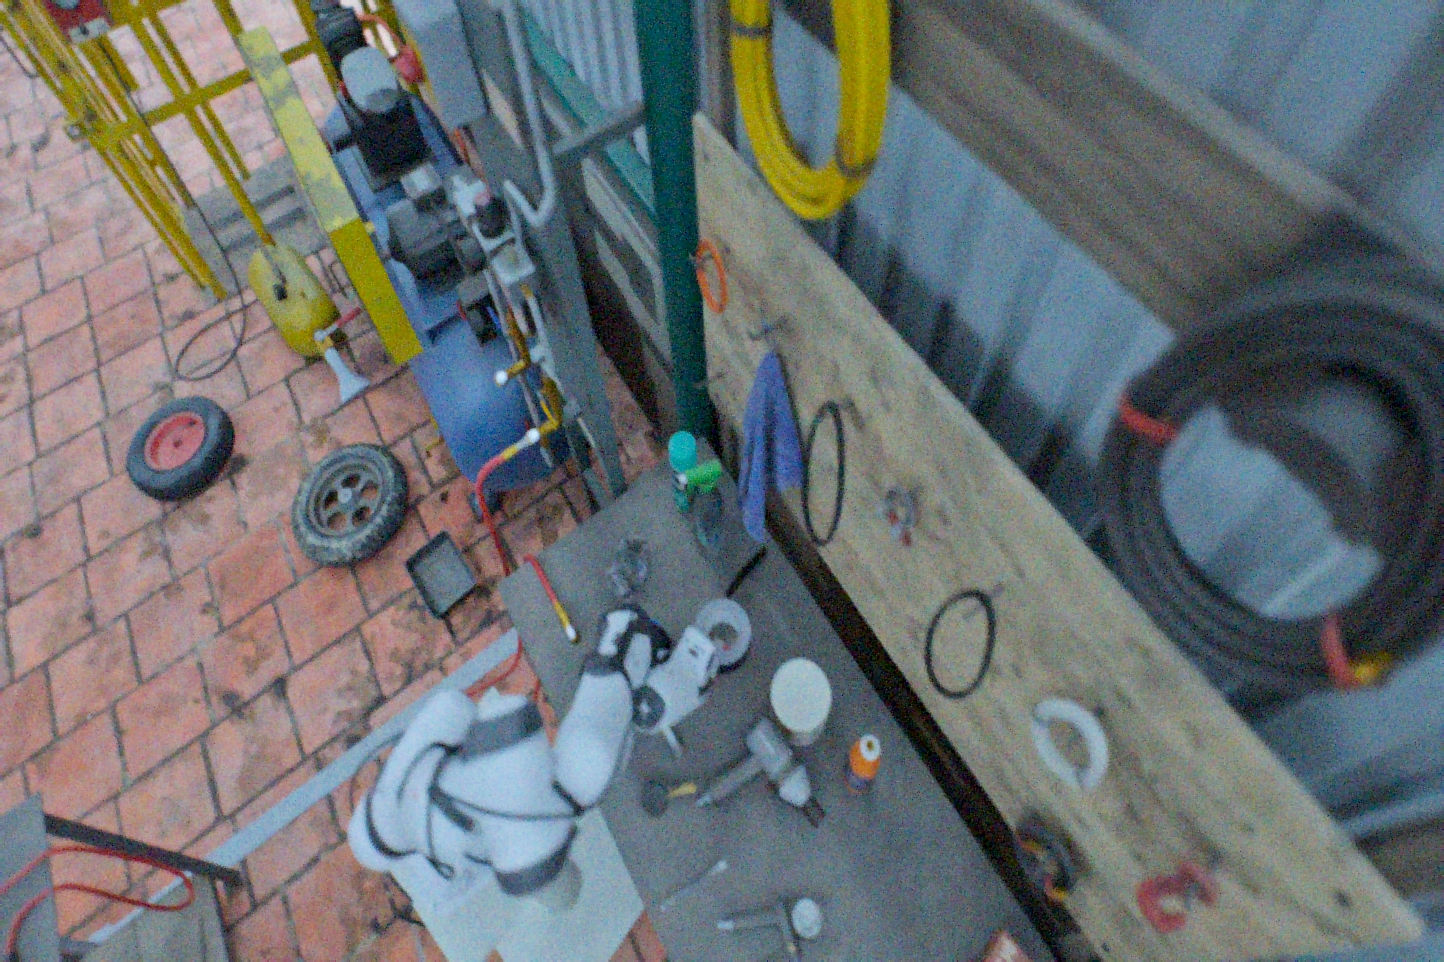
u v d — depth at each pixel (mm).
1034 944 1342
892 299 1323
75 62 3001
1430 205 596
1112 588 800
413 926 2152
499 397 2160
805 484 1321
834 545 1426
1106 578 806
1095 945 1181
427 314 2218
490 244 1328
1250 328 507
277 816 2294
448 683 2470
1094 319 932
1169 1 698
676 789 1467
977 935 1351
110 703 2480
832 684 1568
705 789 1480
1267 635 606
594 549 1729
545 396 2228
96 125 2659
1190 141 543
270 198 3565
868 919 1367
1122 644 817
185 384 3090
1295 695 918
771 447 1431
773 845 1429
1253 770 727
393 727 2409
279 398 3041
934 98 743
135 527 2784
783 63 1272
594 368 1486
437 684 2476
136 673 2526
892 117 1091
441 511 2777
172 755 2396
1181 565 668
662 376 2493
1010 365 1131
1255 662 625
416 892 1435
